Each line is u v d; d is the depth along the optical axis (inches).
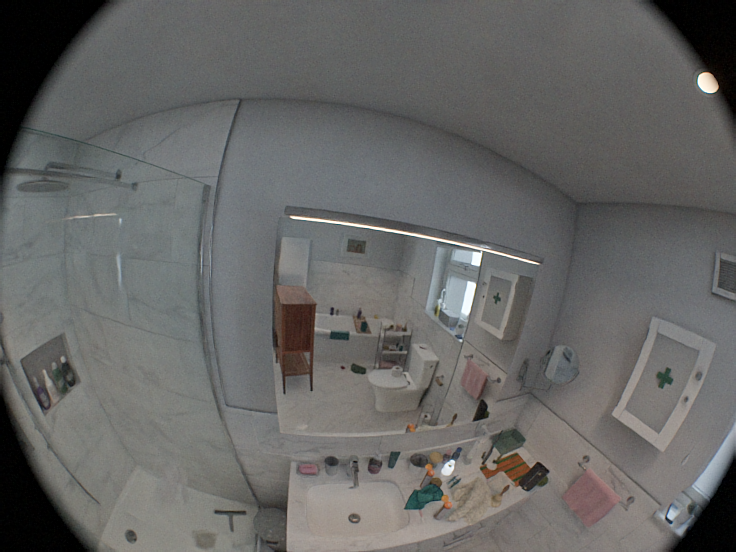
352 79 17.67
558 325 39.99
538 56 8.24
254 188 23.59
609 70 4.90
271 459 32.58
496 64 11.32
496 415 42.36
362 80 17.79
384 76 16.79
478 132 24.63
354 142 24.91
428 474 30.03
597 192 26.12
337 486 31.39
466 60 12.08
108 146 13.12
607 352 26.52
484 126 22.64
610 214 27.08
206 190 21.07
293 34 10.08
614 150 13.67
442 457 35.64
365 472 34.01
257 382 29.09
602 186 23.23
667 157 7.12
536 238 34.15
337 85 18.87
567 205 34.70
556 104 12.86
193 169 20.38
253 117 21.06
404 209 28.24
